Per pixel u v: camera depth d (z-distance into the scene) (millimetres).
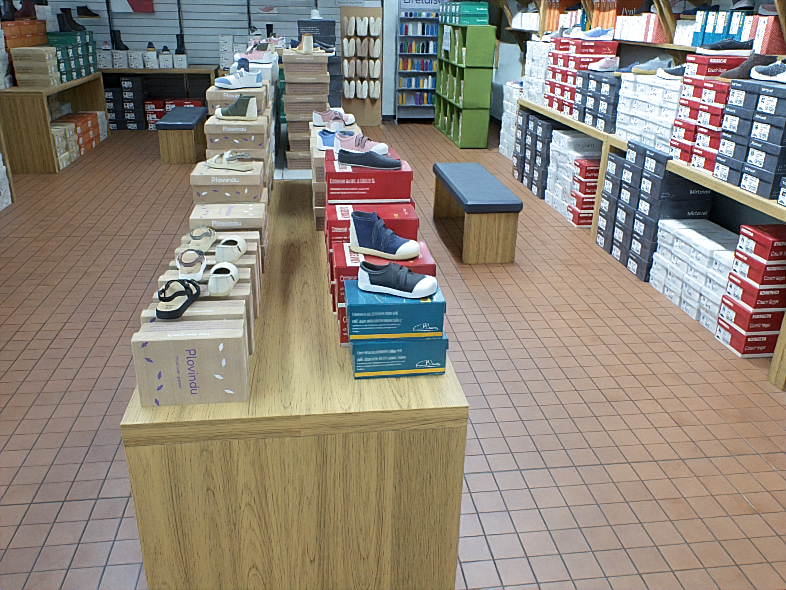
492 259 4624
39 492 2387
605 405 2991
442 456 1544
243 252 1891
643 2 5309
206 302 1603
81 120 7631
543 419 2881
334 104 5835
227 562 1584
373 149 2308
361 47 9346
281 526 1563
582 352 3451
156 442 1431
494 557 2147
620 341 3576
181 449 1447
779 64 3309
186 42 9558
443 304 1546
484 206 4444
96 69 8329
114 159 7451
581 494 2437
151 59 8905
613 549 2192
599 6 5878
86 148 7772
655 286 4265
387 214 1872
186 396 1468
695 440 2759
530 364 3323
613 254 4801
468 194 4579
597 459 2629
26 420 2794
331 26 6384
